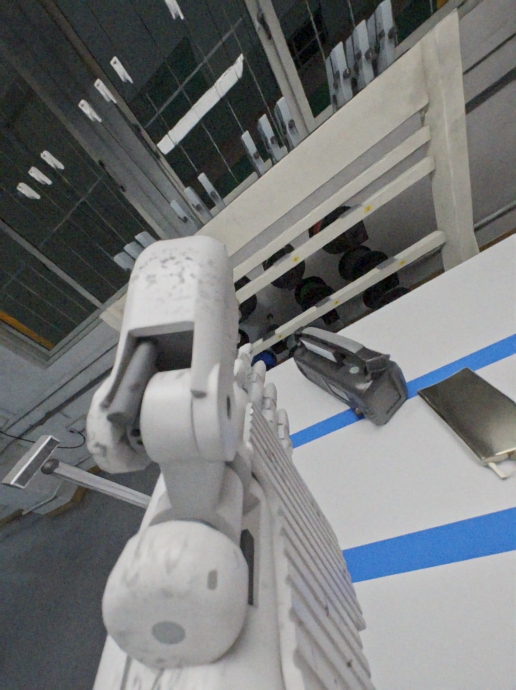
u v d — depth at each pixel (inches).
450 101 21.99
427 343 18.76
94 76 37.47
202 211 27.57
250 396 5.06
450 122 22.89
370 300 51.38
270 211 27.74
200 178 25.36
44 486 84.70
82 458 93.11
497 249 21.03
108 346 62.18
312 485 16.50
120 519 69.66
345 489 15.11
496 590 9.46
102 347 62.23
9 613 70.22
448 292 20.97
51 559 76.35
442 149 24.75
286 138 25.63
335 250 39.41
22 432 79.45
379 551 12.22
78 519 83.18
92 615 52.69
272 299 58.64
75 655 48.52
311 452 18.24
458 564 10.46
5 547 102.34
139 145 41.18
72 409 76.33
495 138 42.98
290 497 2.32
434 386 15.32
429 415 15.17
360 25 20.00
